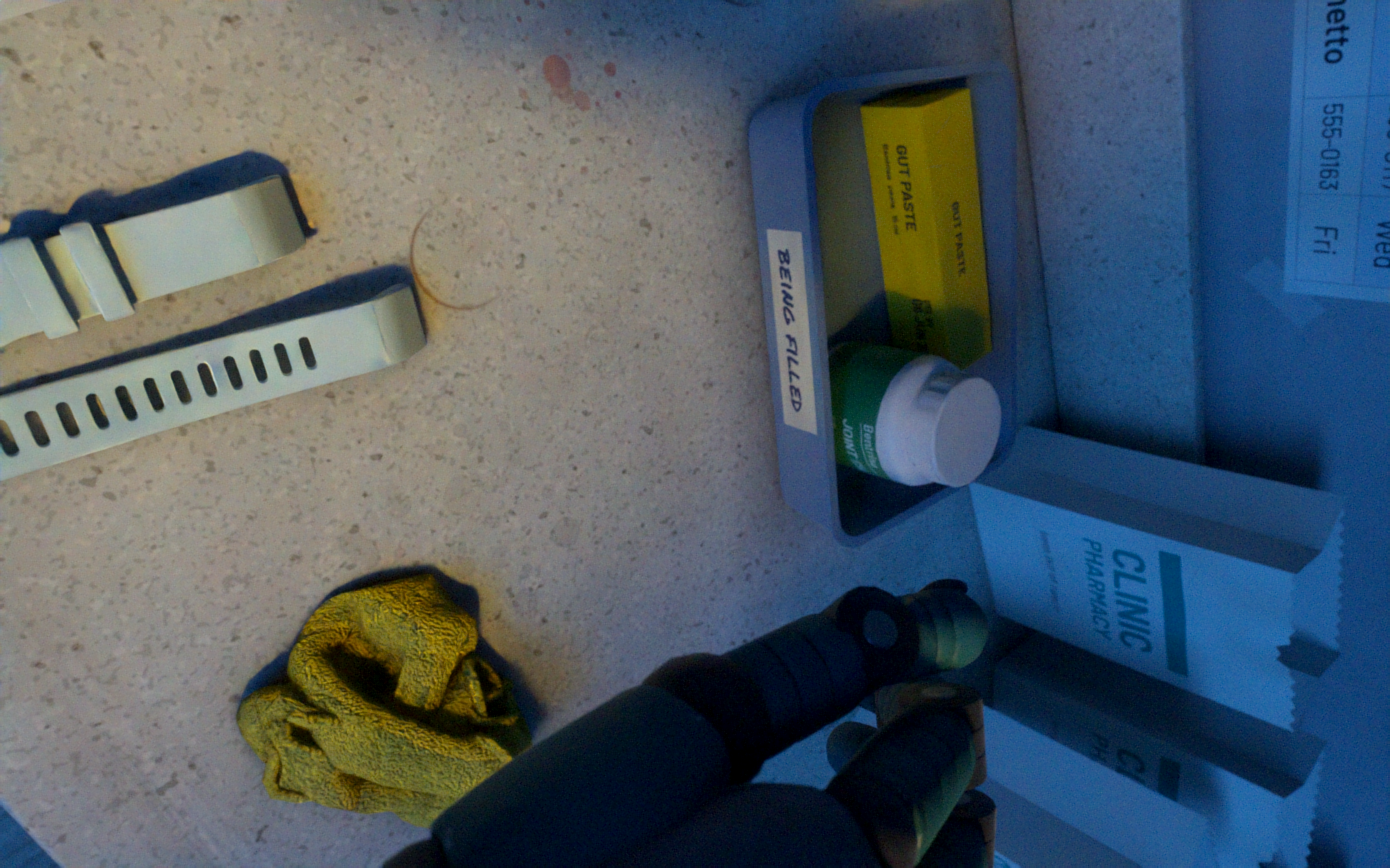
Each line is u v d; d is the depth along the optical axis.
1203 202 0.540
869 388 0.454
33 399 0.273
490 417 0.378
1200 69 0.505
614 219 0.397
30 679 0.291
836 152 0.473
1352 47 0.448
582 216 0.387
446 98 0.340
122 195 0.281
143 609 0.308
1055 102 0.552
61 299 0.264
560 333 0.392
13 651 0.287
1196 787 0.584
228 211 0.284
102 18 0.270
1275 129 0.492
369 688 0.361
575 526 0.417
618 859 0.110
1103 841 0.478
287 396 0.325
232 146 0.298
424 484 0.365
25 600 0.286
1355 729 0.646
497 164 0.358
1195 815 0.458
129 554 0.302
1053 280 0.617
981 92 0.487
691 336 0.438
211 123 0.293
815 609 0.538
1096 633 0.603
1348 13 0.442
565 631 0.425
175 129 0.287
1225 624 0.521
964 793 0.179
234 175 0.300
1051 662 0.689
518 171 0.364
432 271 0.350
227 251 0.287
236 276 0.307
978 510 0.624
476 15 0.341
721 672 0.138
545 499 0.403
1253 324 0.555
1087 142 0.550
